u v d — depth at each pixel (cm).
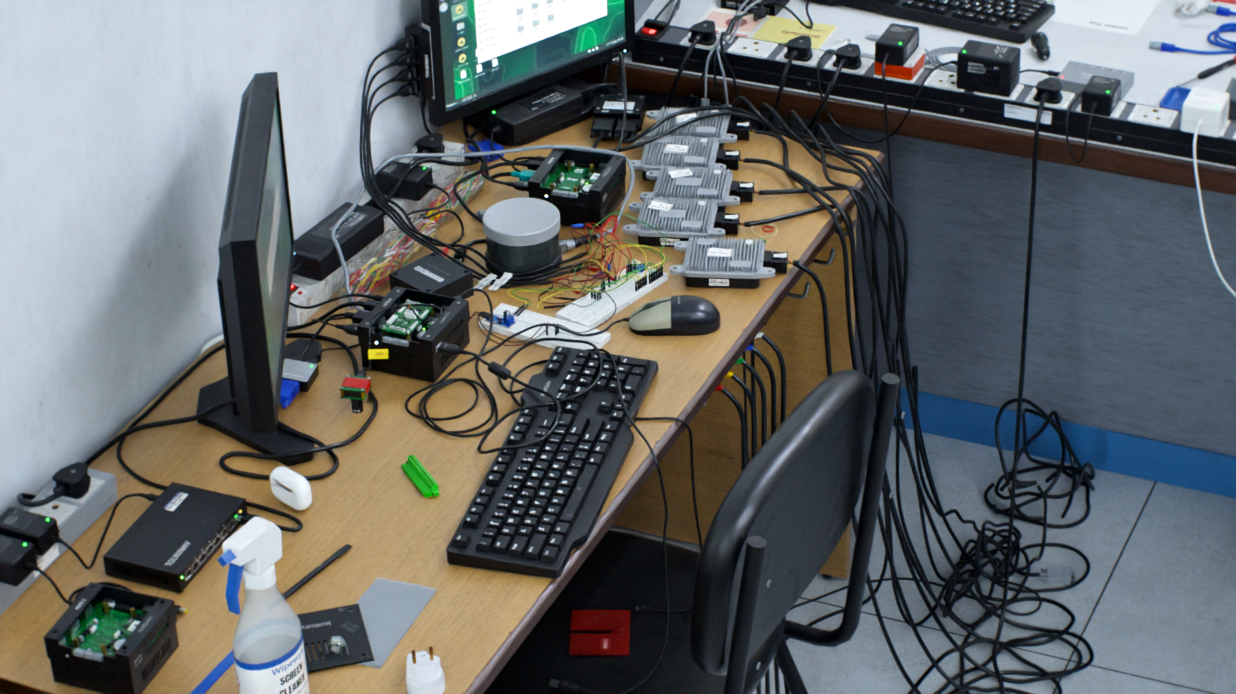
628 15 407.8
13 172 307.4
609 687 336.8
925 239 446.2
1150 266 430.7
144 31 327.0
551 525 313.0
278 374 324.7
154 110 332.6
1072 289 439.0
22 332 315.4
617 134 395.9
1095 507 444.5
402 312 347.4
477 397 339.7
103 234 327.5
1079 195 429.8
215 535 312.7
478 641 298.3
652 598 352.1
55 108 312.7
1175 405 441.4
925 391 461.2
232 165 322.7
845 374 325.0
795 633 355.2
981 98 393.0
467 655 296.2
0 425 314.7
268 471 327.9
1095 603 422.5
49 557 312.0
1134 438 447.6
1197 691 402.9
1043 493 434.5
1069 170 428.4
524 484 320.3
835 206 377.3
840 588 427.9
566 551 309.5
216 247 353.0
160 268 341.2
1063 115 388.7
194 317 351.2
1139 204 426.0
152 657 292.9
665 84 413.2
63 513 315.4
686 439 428.8
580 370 340.0
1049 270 439.0
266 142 323.6
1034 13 421.0
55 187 315.9
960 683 405.1
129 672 288.4
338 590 307.1
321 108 371.7
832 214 375.4
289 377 340.9
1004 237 439.6
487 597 305.1
